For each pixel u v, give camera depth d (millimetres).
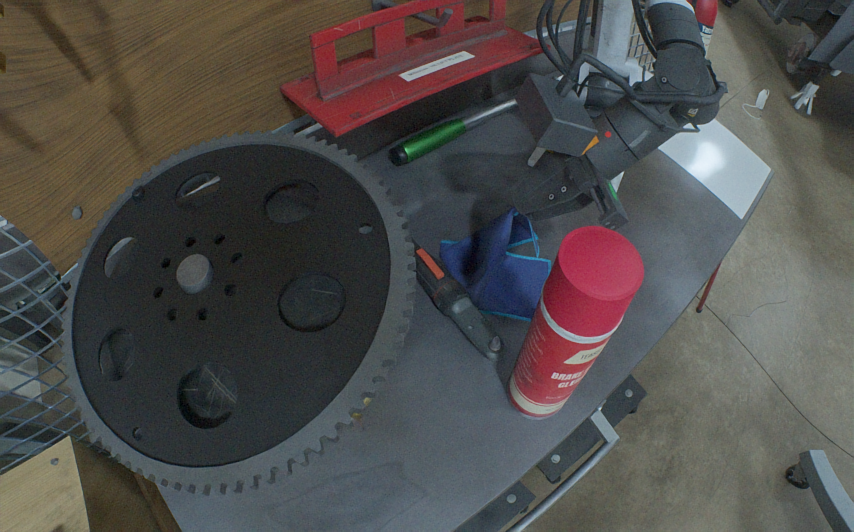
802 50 2381
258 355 309
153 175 415
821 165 2221
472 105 803
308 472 444
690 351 1454
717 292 1598
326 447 462
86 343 301
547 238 628
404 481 443
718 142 788
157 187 409
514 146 739
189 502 403
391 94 483
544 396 428
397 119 709
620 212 393
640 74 916
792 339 1452
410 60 525
